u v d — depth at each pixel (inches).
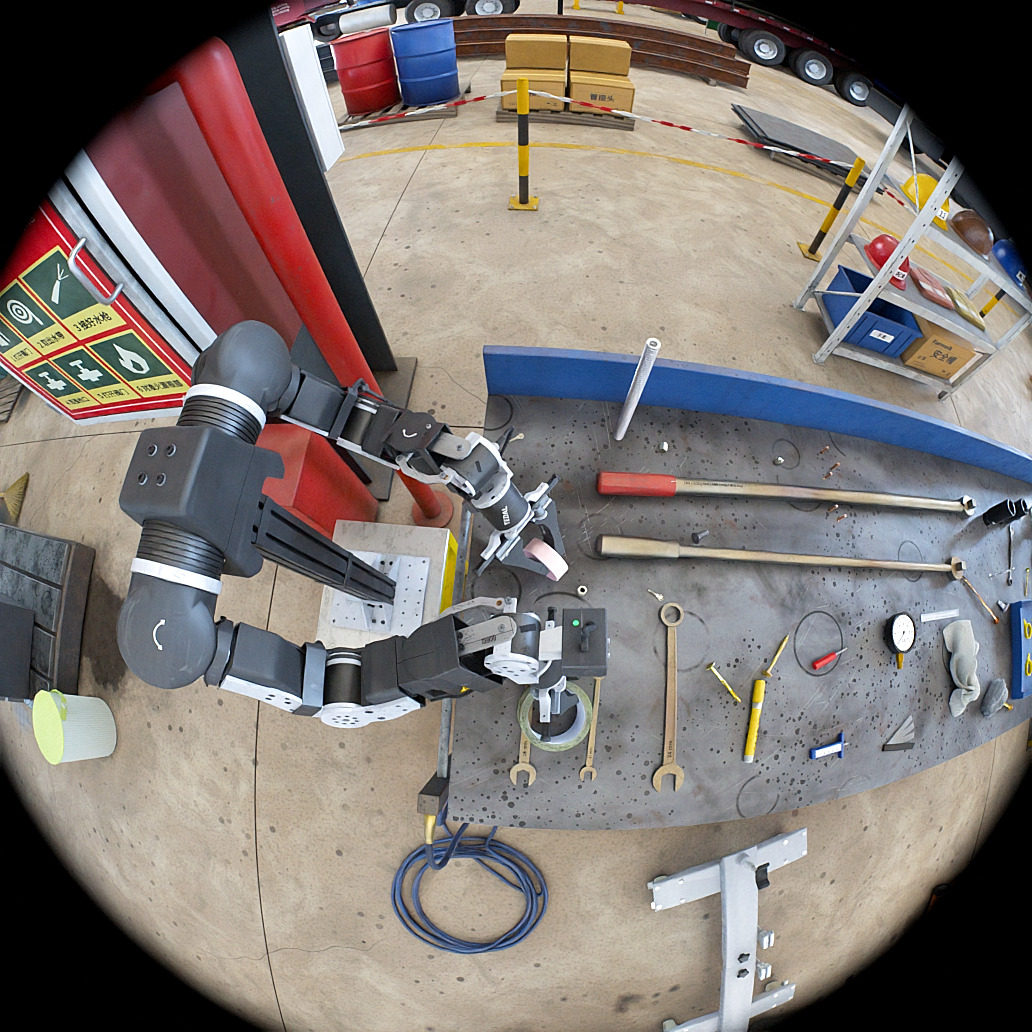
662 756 22.85
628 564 26.66
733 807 21.43
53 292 11.64
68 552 55.18
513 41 86.23
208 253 17.01
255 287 22.15
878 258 50.60
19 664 43.48
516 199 88.29
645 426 29.71
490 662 16.76
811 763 21.90
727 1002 30.26
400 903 44.24
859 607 25.09
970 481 28.07
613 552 25.74
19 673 42.99
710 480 27.14
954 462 28.73
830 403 26.04
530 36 88.43
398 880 45.49
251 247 20.56
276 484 38.87
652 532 27.28
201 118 9.63
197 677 12.72
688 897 39.82
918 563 25.02
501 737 23.55
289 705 16.10
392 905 44.54
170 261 14.45
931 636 23.87
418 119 110.85
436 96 104.99
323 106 28.64
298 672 16.77
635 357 26.00
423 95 103.70
